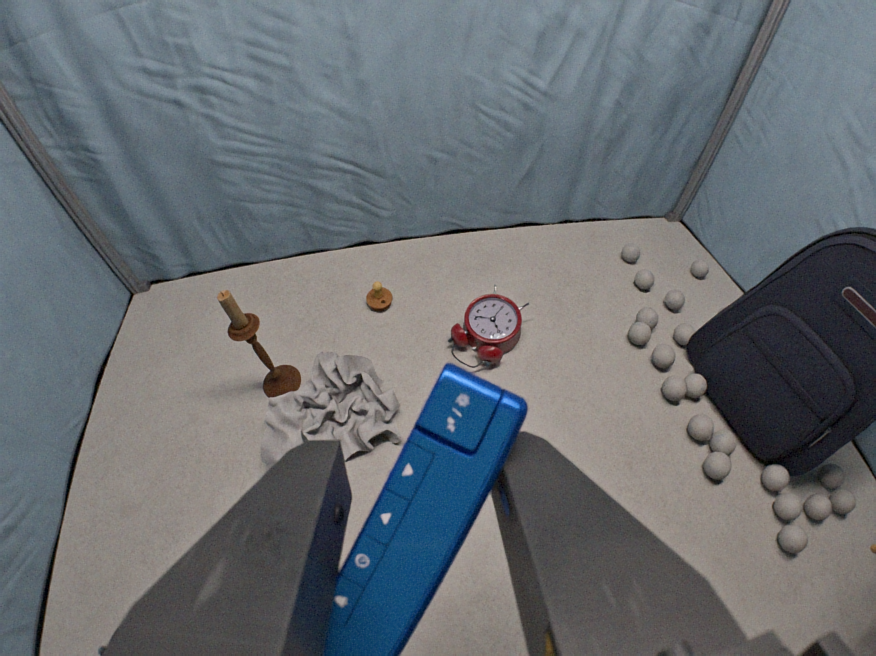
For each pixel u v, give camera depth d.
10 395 0.291
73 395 0.394
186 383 0.464
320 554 0.070
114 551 0.309
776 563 0.314
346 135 0.495
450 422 0.088
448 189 0.614
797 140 0.438
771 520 0.348
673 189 0.706
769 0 0.379
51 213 0.379
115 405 0.431
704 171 0.650
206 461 0.396
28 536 0.265
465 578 0.332
